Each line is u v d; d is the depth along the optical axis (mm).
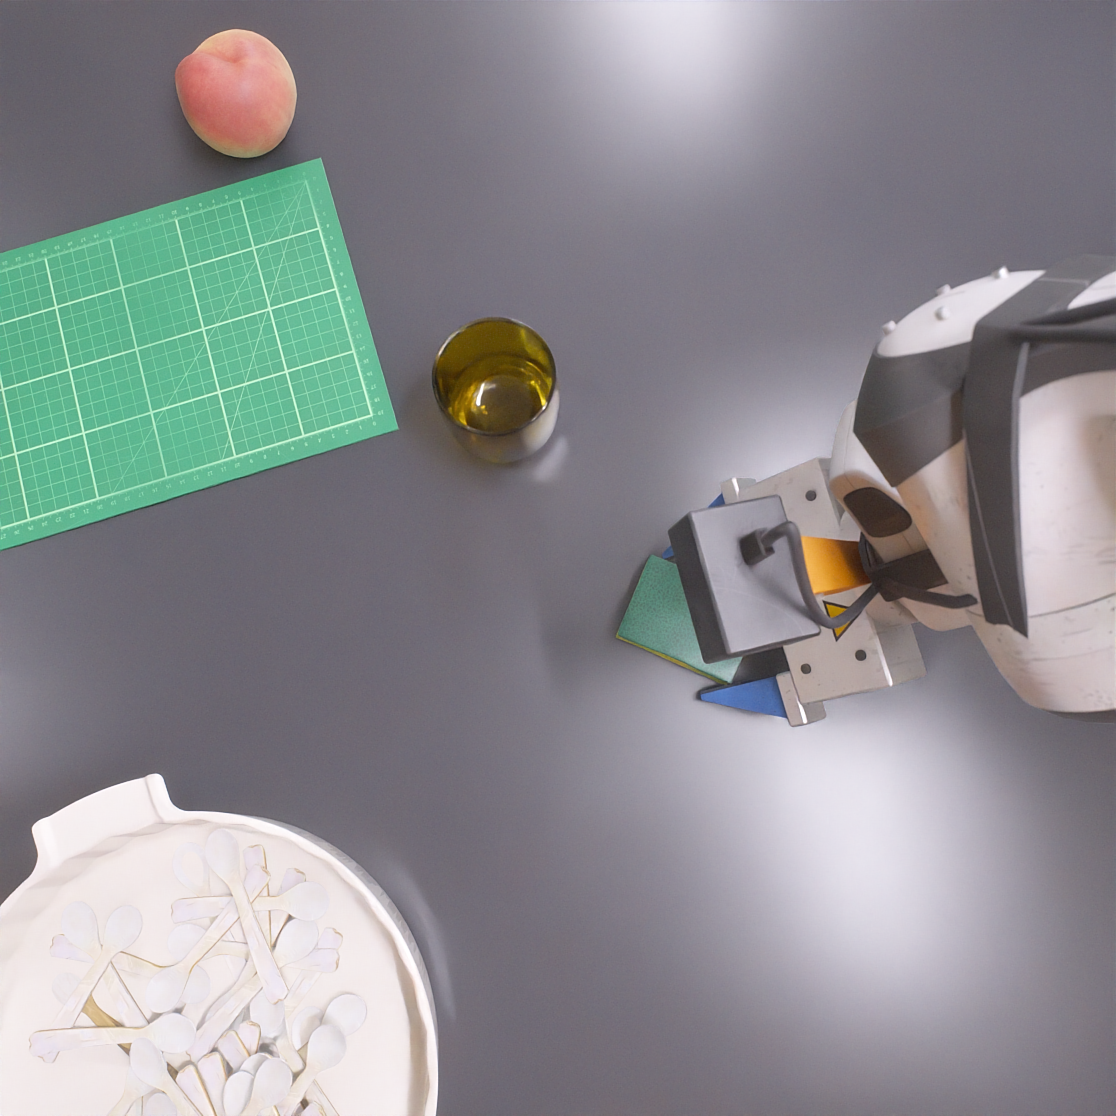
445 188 678
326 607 625
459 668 615
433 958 582
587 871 588
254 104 627
